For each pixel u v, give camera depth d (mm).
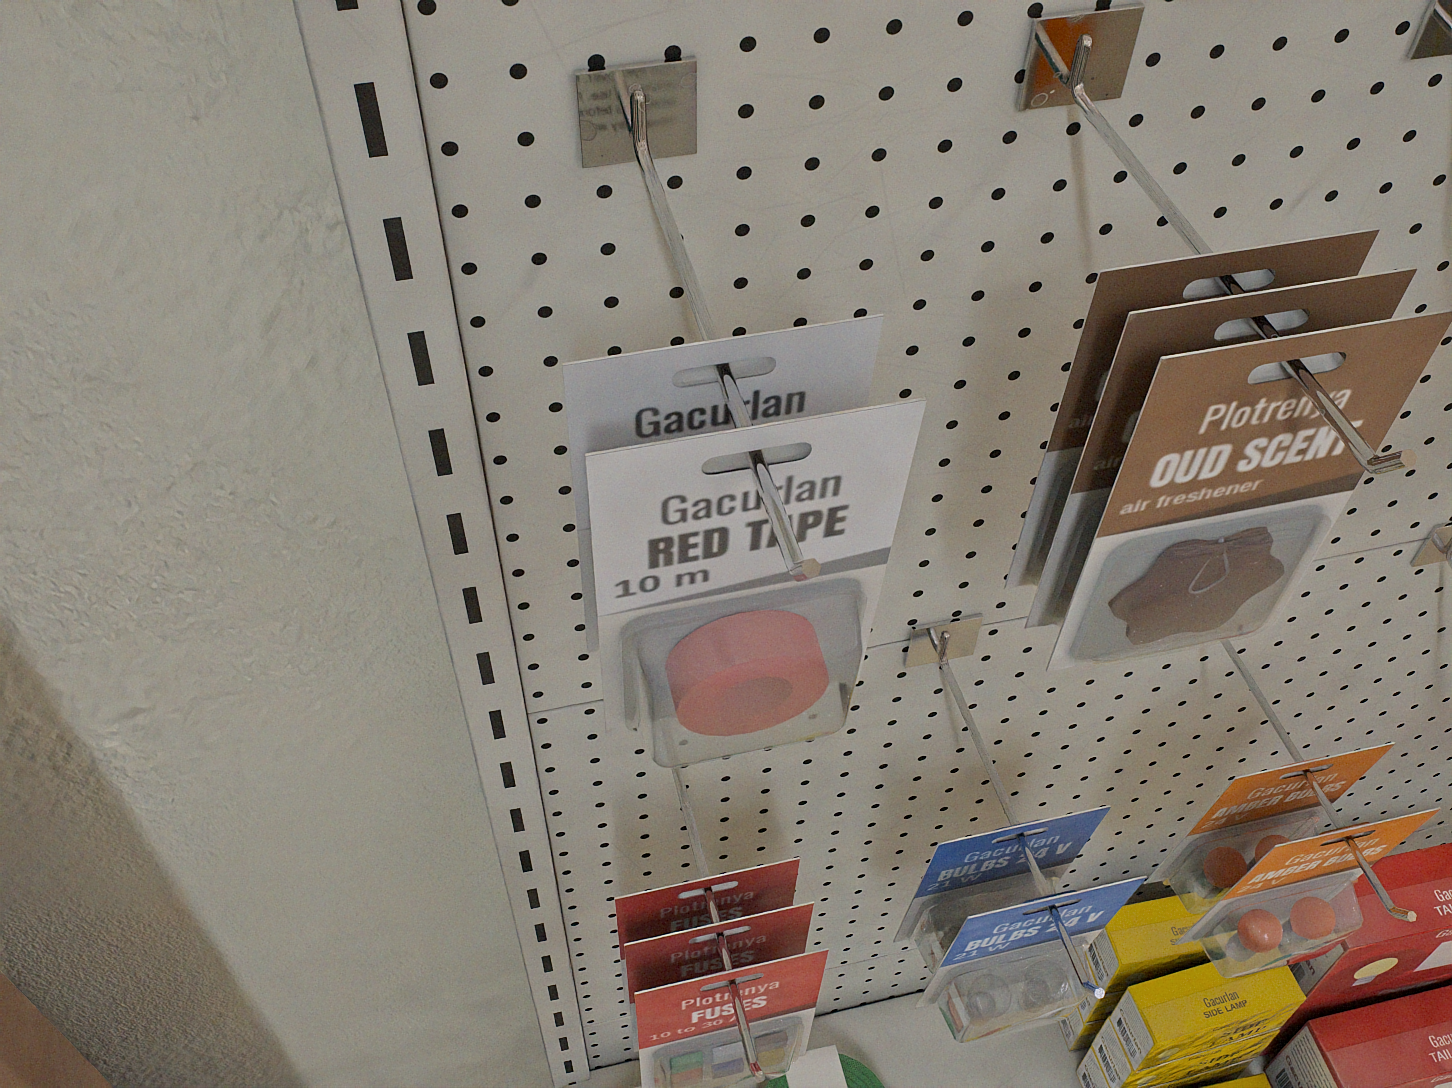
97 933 887
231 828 832
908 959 1119
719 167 489
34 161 483
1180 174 544
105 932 888
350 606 704
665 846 869
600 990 1016
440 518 577
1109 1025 1046
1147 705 882
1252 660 870
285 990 1012
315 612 701
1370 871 678
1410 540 804
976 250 549
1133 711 884
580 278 512
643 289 523
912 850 962
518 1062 1228
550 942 911
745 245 519
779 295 542
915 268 548
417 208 460
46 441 577
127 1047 1020
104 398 567
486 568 608
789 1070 1080
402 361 508
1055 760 910
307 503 641
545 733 738
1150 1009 984
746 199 503
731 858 904
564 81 449
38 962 896
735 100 470
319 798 830
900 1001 1169
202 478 613
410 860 913
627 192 488
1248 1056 1070
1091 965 1063
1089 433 429
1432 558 820
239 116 488
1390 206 587
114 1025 989
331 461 624
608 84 450
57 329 537
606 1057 1122
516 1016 1150
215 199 511
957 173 517
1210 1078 1092
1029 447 652
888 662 767
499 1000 1117
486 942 1032
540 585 642
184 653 700
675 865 892
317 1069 1134
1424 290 635
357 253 468
